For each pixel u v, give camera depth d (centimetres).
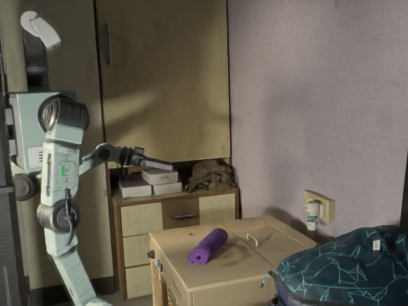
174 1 243.9
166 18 244.0
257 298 142.2
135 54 241.9
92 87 237.8
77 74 234.5
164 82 249.0
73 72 233.7
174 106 252.9
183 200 250.1
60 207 119.2
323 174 180.9
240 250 161.7
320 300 99.3
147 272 248.3
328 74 171.6
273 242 168.3
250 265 148.8
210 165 267.3
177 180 262.1
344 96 163.6
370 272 100.6
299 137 195.7
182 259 155.7
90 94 238.0
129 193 250.0
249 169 248.5
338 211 173.6
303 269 106.9
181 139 257.1
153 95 248.3
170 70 249.0
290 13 193.3
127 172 309.3
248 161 248.8
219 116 261.9
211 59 255.2
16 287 131.9
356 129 158.9
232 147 268.8
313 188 188.8
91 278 253.6
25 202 236.4
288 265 110.5
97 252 252.3
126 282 245.7
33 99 124.8
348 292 98.0
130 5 237.2
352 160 162.6
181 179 288.4
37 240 241.3
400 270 101.1
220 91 259.7
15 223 130.6
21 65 225.7
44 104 126.5
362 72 153.2
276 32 206.2
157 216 246.9
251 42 231.6
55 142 118.6
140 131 249.2
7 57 223.2
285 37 199.1
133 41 240.5
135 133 248.5
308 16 180.7
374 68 147.5
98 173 245.7
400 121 138.7
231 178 265.4
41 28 124.9
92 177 245.1
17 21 222.1
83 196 245.2
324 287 99.5
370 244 106.9
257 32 224.2
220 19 253.2
